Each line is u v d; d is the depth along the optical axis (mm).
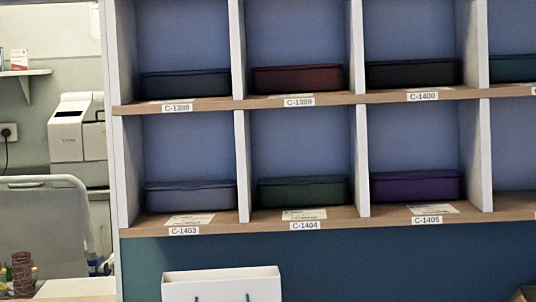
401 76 1939
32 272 2476
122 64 1847
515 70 1936
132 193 1893
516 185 2062
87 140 4723
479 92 1795
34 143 5302
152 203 1969
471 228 2081
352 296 2097
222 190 1964
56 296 2308
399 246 2086
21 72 5054
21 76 5133
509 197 1969
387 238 2085
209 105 1803
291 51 2044
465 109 1947
